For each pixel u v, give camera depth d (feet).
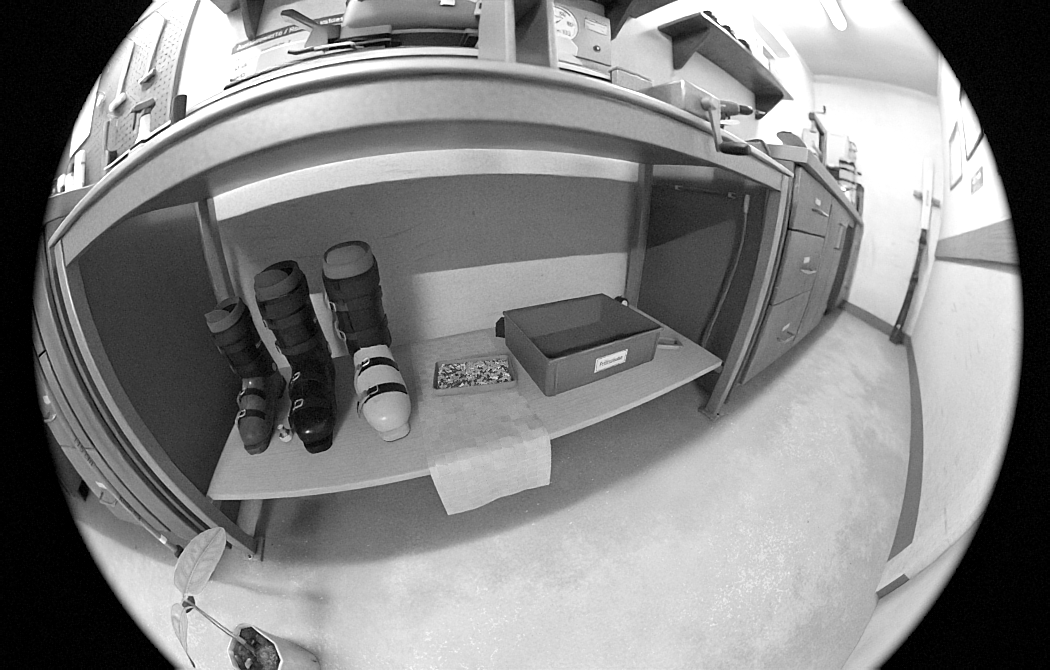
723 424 2.545
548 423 1.869
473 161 2.435
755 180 1.403
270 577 0.979
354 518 1.669
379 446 1.618
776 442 2.180
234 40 0.761
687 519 1.688
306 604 0.921
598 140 1.800
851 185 2.885
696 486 1.946
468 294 3.026
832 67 2.709
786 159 1.614
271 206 1.814
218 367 1.717
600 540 1.641
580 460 2.324
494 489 1.750
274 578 0.988
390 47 0.843
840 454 1.757
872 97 2.191
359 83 0.551
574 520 1.807
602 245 3.430
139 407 0.631
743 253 2.344
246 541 1.047
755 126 3.605
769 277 1.930
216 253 1.526
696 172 2.598
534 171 2.704
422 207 2.449
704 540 1.493
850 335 4.125
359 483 1.351
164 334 1.020
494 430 1.783
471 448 1.638
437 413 1.927
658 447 2.389
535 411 1.975
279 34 1.014
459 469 1.556
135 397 0.611
